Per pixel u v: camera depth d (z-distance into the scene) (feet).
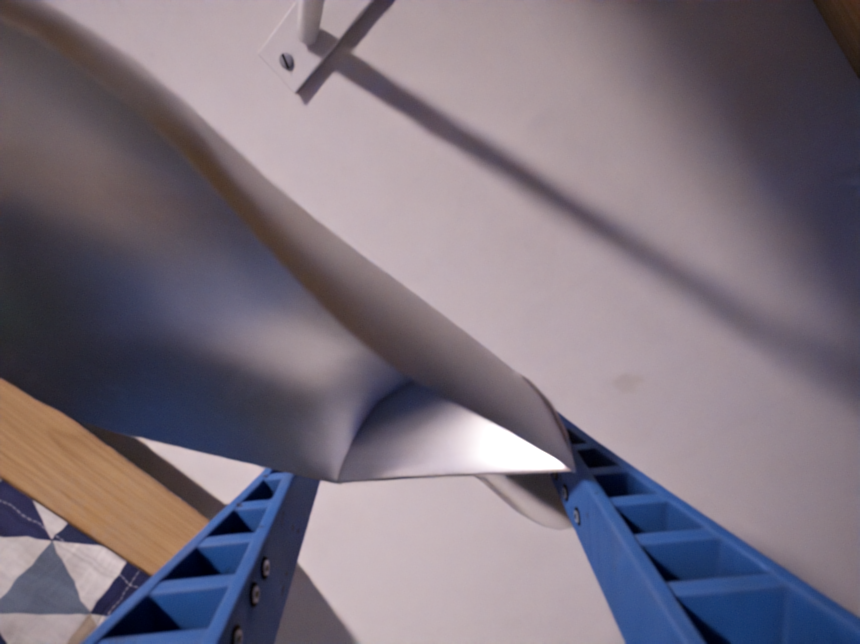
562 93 0.689
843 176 0.676
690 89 0.659
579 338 0.870
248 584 0.289
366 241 0.855
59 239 0.256
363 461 0.421
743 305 0.787
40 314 0.270
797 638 0.251
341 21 0.685
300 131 0.784
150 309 0.298
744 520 1.001
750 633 0.256
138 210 0.251
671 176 0.715
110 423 0.303
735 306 0.791
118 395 0.304
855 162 0.666
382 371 0.404
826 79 0.628
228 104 0.784
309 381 0.386
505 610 1.301
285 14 0.706
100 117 0.200
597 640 1.289
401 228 0.832
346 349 0.372
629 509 0.326
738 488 0.965
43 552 0.961
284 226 0.169
